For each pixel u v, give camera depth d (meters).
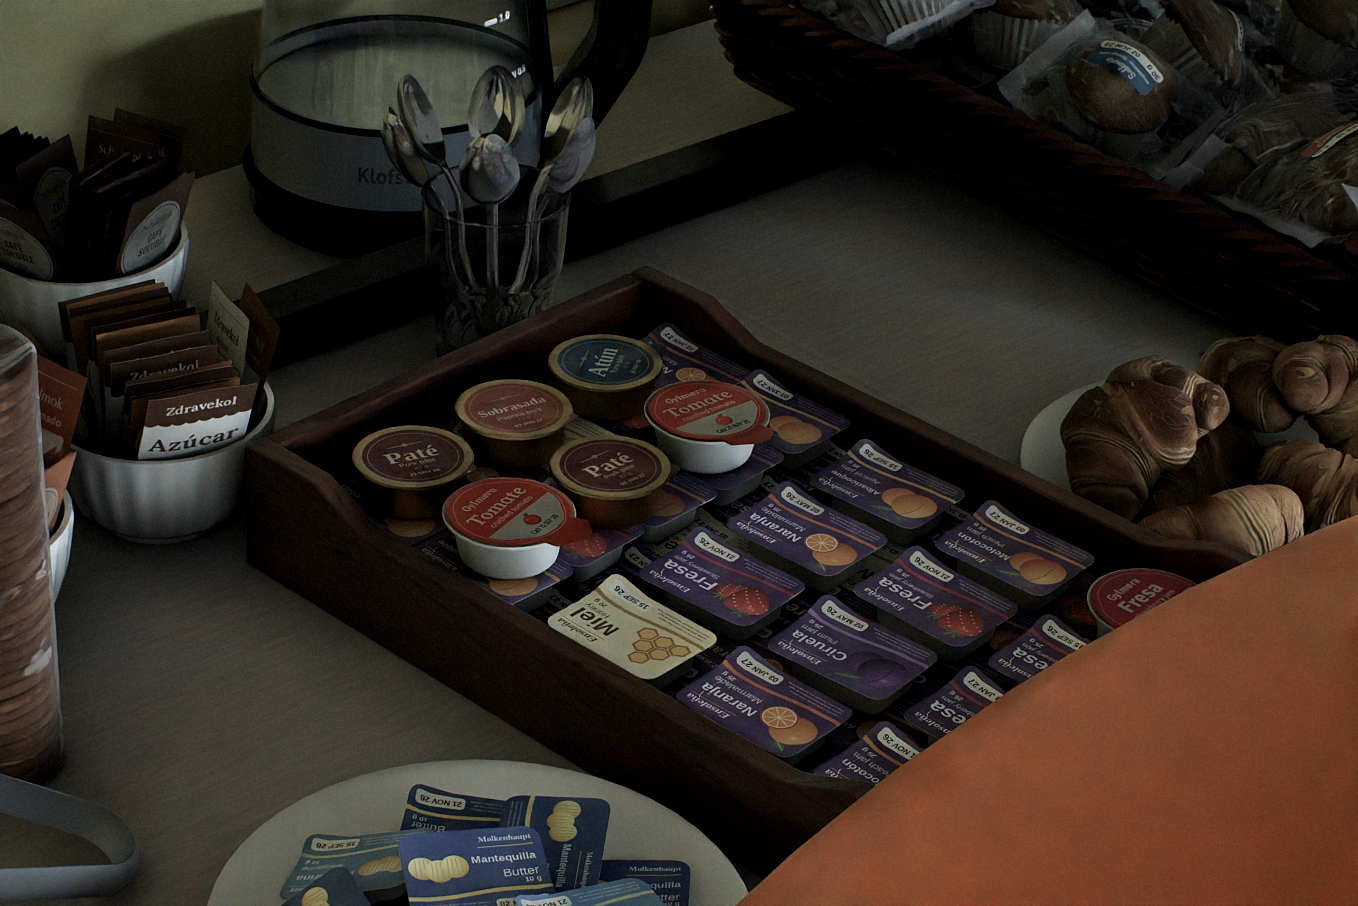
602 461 1.251
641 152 1.656
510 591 1.200
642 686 1.133
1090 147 1.480
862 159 1.662
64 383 1.218
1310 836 0.106
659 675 1.154
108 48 1.573
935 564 1.229
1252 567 0.127
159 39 1.594
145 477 1.249
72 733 1.173
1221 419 1.299
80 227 1.392
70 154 1.425
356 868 1.066
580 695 1.151
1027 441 1.359
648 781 1.141
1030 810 0.113
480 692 1.197
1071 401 1.395
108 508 1.264
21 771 1.127
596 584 1.236
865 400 1.328
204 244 1.539
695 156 1.584
